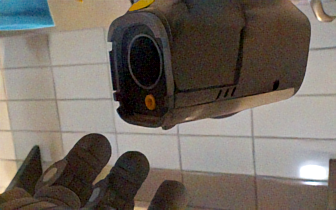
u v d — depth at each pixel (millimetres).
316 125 696
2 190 1064
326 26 658
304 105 697
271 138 734
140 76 165
